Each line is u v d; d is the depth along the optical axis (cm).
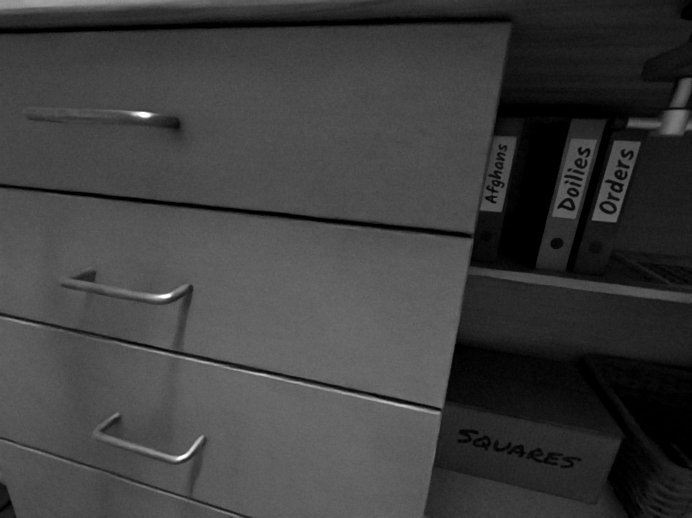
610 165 50.0
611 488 62.3
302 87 24.5
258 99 25.5
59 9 24.8
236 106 26.1
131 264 33.2
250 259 29.7
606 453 55.7
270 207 27.8
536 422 57.0
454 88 22.2
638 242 70.9
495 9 20.2
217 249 30.3
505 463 60.6
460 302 26.2
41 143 31.7
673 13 19.4
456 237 25.0
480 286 81.6
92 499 46.9
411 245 25.8
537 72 34.3
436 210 24.7
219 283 31.3
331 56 23.5
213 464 38.6
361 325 28.9
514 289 79.8
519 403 59.9
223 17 24.0
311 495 36.2
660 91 39.9
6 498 75.6
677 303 72.3
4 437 48.0
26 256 36.5
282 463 35.9
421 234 25.5
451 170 23.6
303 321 30.2
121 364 37.7
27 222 35.0
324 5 21.0
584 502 59.2
